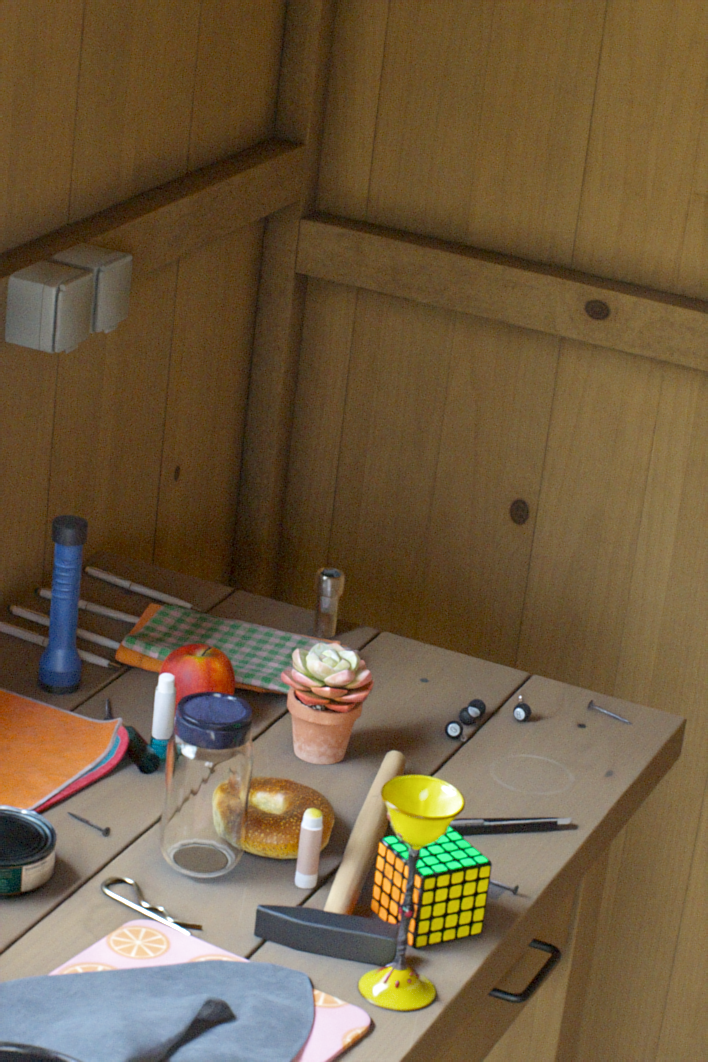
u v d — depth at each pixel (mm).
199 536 2917
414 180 2826
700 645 2853
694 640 2854
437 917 1976
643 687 2896
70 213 2463
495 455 2885
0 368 2417
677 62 2666
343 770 2228
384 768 2194
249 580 3014
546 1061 2433
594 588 2886
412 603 2985
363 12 2789
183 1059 1786
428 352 2881
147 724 2267
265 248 2877
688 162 2694
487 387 2864
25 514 2533
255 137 2795
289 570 3036
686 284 2734
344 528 2991
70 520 2259
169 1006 1825
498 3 2724
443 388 2887
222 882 2039
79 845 2067
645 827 2948
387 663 2428
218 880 2041
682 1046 3016
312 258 2857
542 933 2291
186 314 2746
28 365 2465
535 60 2727
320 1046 1838
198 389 2819
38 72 2344
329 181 2866
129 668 2367
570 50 2708
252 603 2517
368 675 2216
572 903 2362
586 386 2817
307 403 2960
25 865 1975
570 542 2881
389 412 2923
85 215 2490
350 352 2920
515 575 2919
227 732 1989
